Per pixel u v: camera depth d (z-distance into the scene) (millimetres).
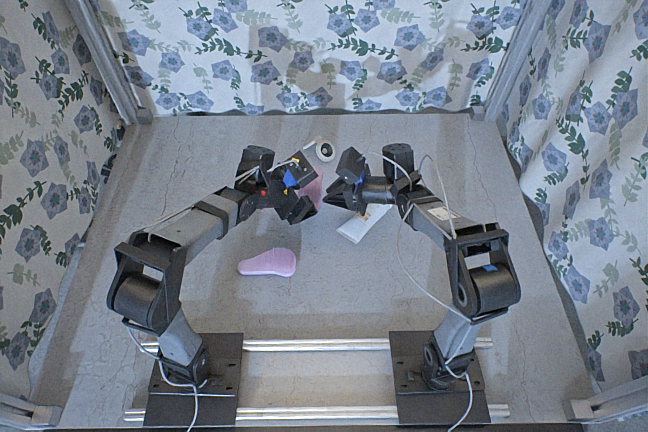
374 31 1201
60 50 1063
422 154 1327
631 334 832
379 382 934
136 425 885
